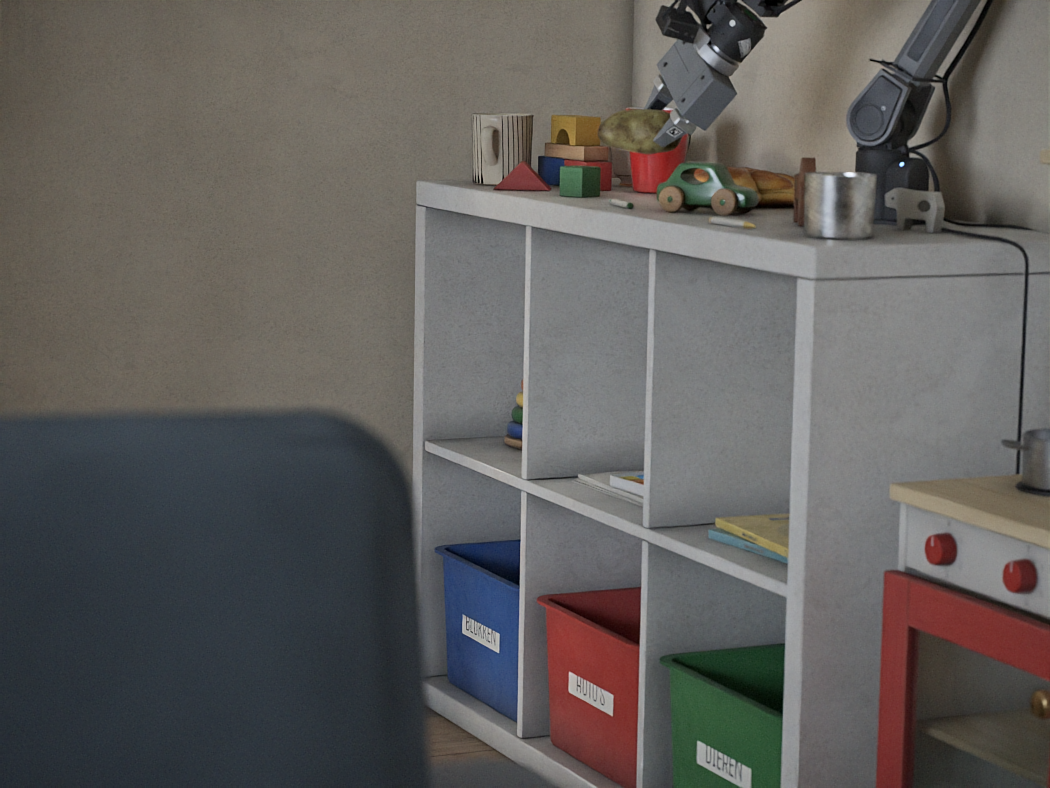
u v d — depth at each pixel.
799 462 2.837
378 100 3.838
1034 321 2.920
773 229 3.009
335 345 3.864
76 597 1.061
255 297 3.801
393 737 1.129
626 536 3.575
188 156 3.730
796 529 2.849
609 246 3.503
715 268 3.169
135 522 1.079
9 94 3.611
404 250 3.889
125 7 3.662
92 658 1.061
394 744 1.130
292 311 3.828
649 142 3.267
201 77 3.722
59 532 1.063
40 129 3.635
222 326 3.786
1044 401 2.941
